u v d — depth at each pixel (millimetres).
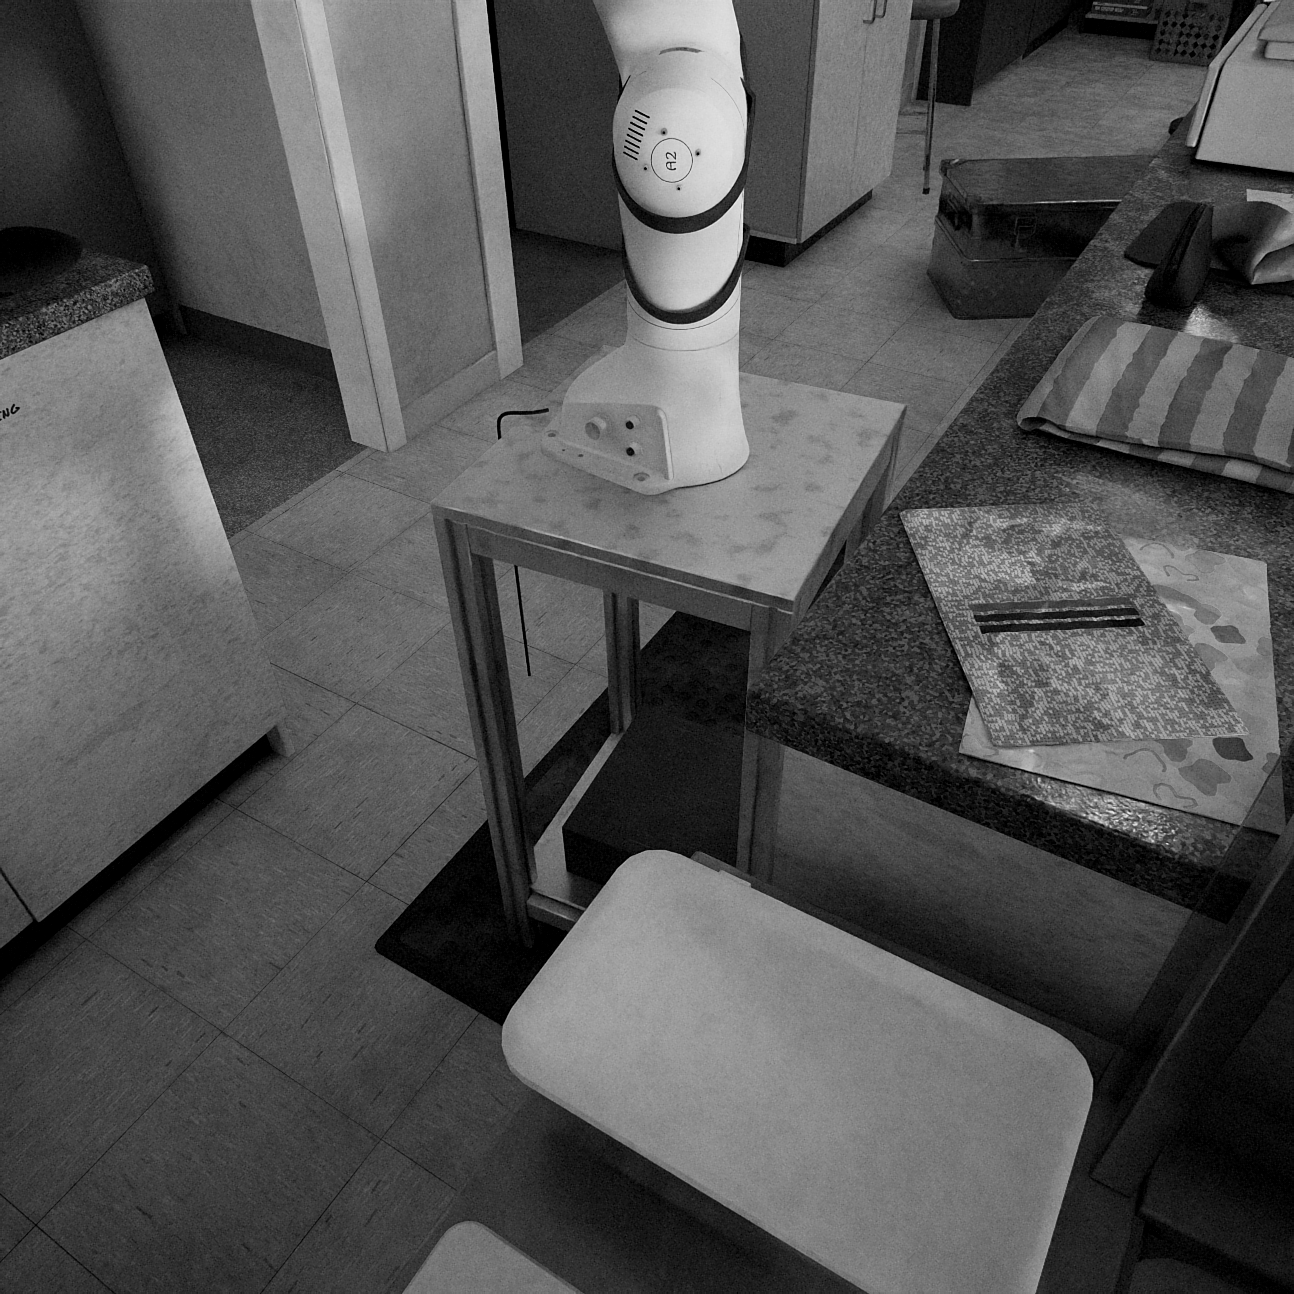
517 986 1546
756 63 3211
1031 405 843
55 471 1315
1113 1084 585
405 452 2696
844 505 1051
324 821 1794
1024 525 742
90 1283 1266
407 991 1552
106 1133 1400
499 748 1282
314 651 2122
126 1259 1285
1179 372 896
